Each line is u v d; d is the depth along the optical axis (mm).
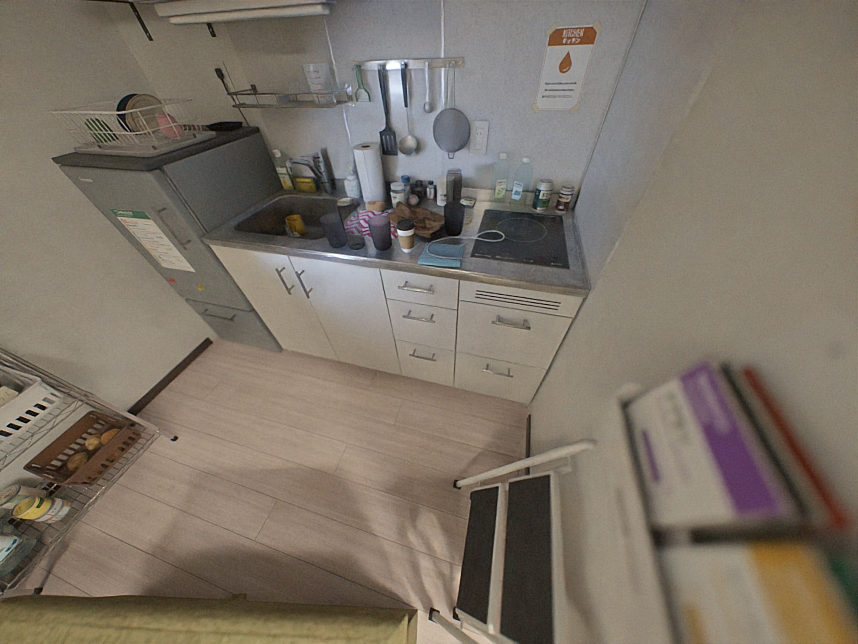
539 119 1013
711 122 425
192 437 1388
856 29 253
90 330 1260
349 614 657
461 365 1282
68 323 1190
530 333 1009
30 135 1018
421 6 889
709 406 283
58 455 1172
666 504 298
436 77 1007
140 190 999
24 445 1129
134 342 1426
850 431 209
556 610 501
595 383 678
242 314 1465
